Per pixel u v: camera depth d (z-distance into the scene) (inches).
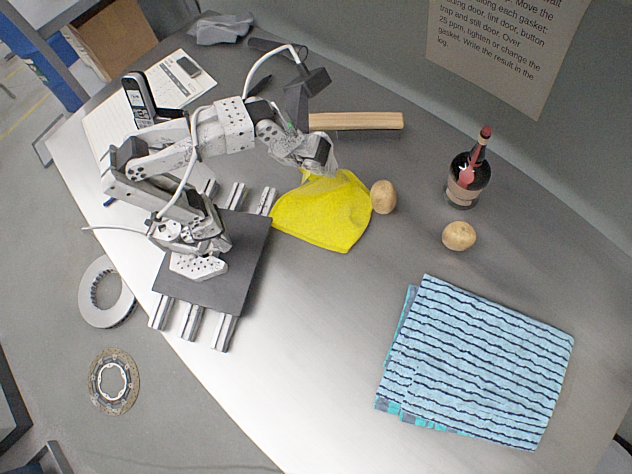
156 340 58.02
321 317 20.49
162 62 32.71
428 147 24.26
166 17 49.44
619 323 17.40
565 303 18.59
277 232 23.08
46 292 65.22
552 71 15.92
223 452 49.15
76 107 87.08
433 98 25.31
